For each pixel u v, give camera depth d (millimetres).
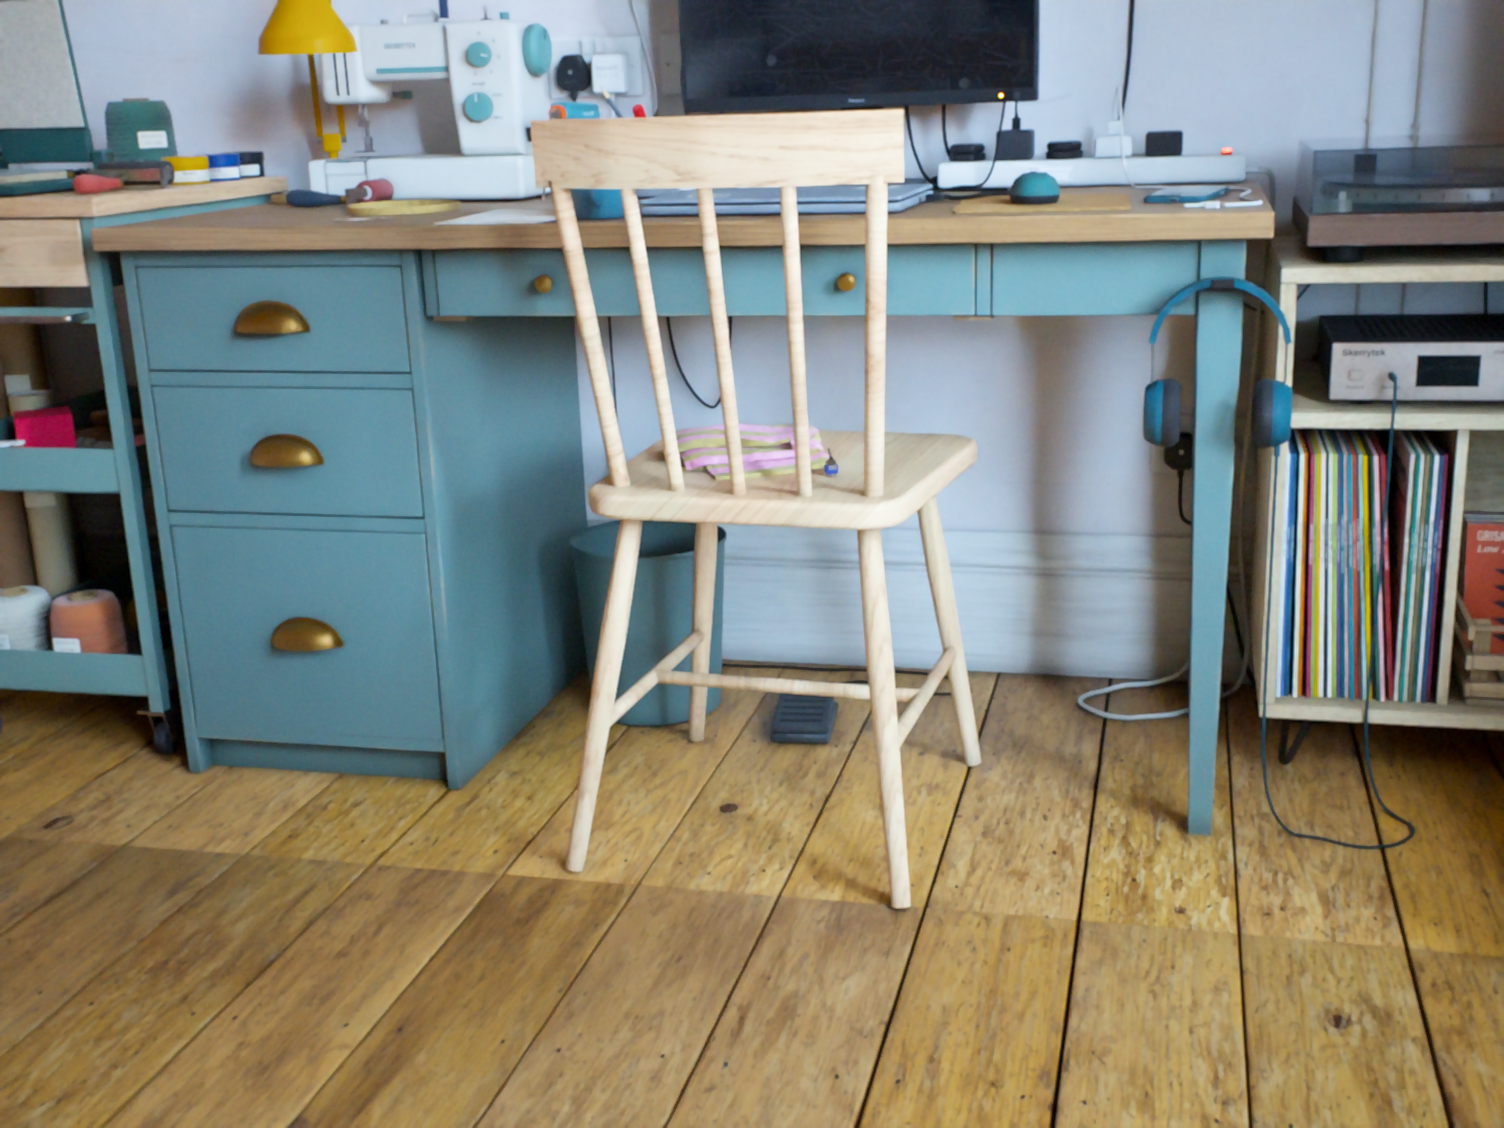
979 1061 1618
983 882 1973
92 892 2030
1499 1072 1578
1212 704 2024
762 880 1997
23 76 2403
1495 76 2299
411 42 2437
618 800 2234
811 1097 1570
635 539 1994
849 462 2060
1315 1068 1591
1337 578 2137
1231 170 2267
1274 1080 1574
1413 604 2132
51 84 2398
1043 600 2614
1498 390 2037
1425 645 2130
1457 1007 1686
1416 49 2313
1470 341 2053
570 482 2657
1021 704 2525
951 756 2340
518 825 2170
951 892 1952
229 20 2695
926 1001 1725
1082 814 2144
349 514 2210
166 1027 1730
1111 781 2241
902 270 1968
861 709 2527
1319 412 2061
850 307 1993
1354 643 2151
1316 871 1975
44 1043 1710
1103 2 2387
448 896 1986
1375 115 2346
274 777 2351
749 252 2004
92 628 2423
